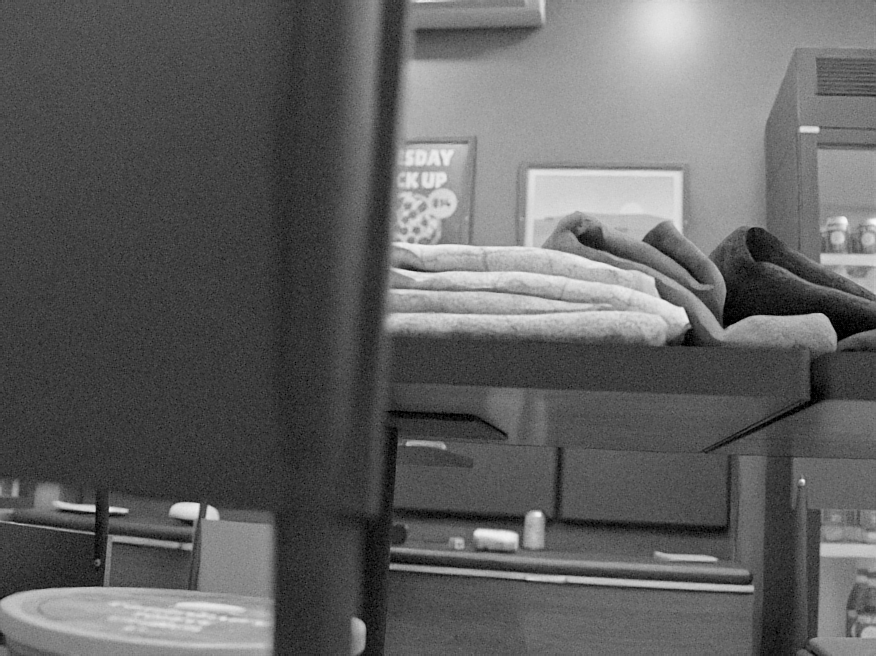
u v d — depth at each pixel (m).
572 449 3.213
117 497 3.513
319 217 0.210
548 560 2.738
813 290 0.599
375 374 0.212
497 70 3.618
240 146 0.225
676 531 3.145
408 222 3.545
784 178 2.923
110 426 0.214
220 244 0.220
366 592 0.856
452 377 0.552
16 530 1.415
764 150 3.378
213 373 0.214
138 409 0.214
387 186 0.220
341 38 0.212
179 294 0.219
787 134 2.872
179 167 0.225
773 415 0.627
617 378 0.536
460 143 3.571
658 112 3.475
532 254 0.589
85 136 0.228
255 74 0.228
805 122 2.684
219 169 0.224
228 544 2.066
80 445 0.213
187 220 0.222
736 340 0.567
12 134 0.230
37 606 0.427
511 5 3.504
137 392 0.215
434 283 0.583
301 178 0.211
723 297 0.603
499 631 2.730
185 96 0.228
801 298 0.600
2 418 0.216
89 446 0.213
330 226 0.210
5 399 0.217
